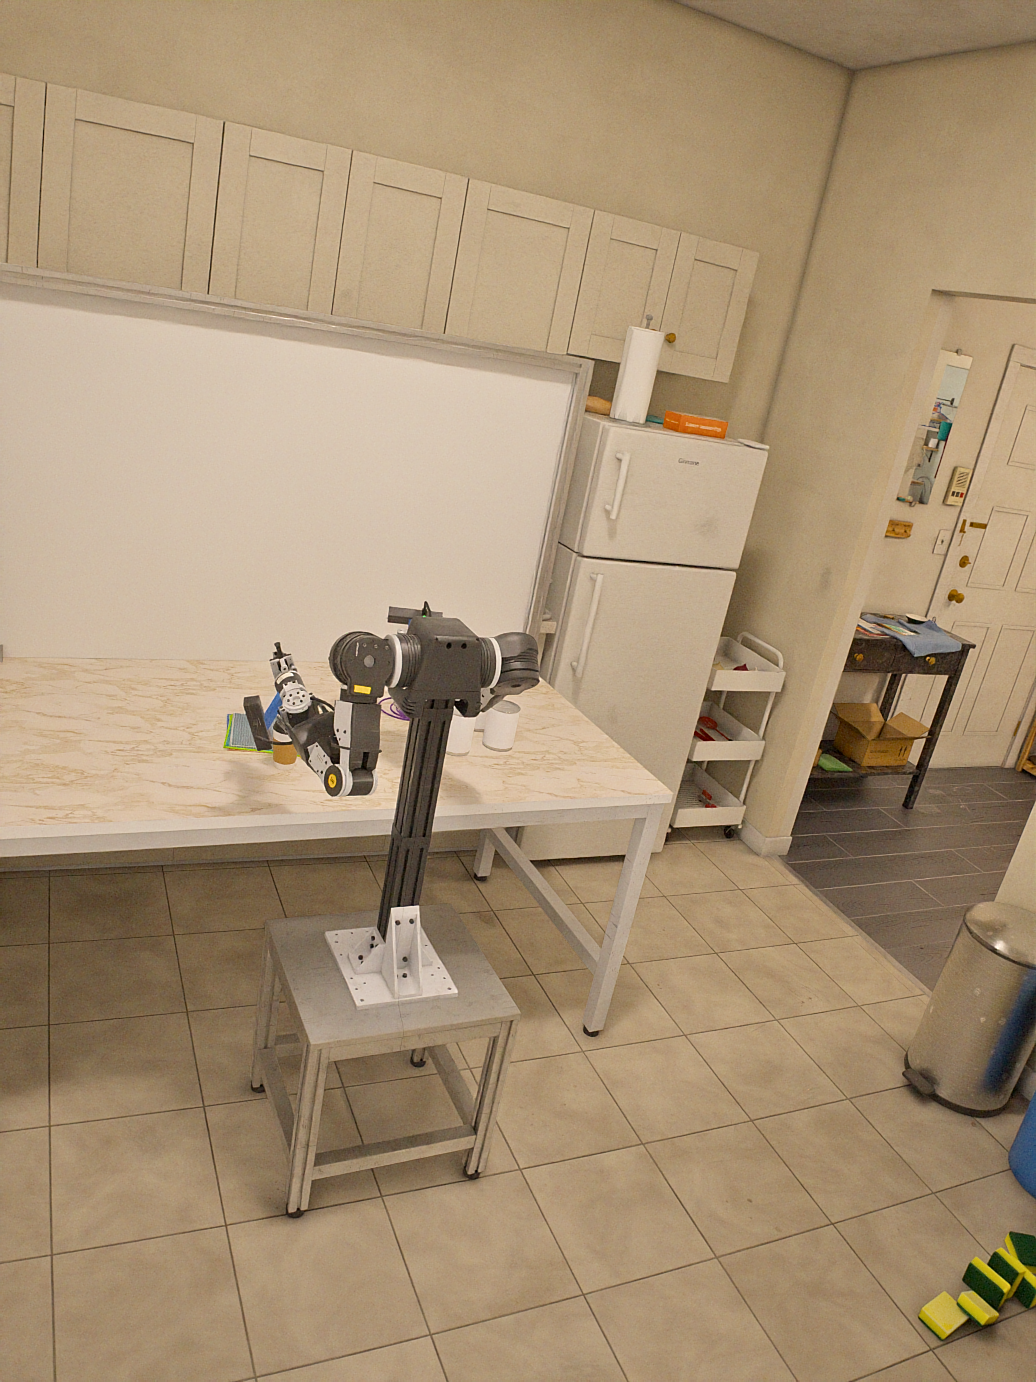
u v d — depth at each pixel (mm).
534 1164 2279
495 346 2683
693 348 3347
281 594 2750
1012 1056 2621
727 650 4061
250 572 2688
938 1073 2712
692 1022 2878
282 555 2707
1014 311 4224
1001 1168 2518
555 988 2914
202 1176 2077
